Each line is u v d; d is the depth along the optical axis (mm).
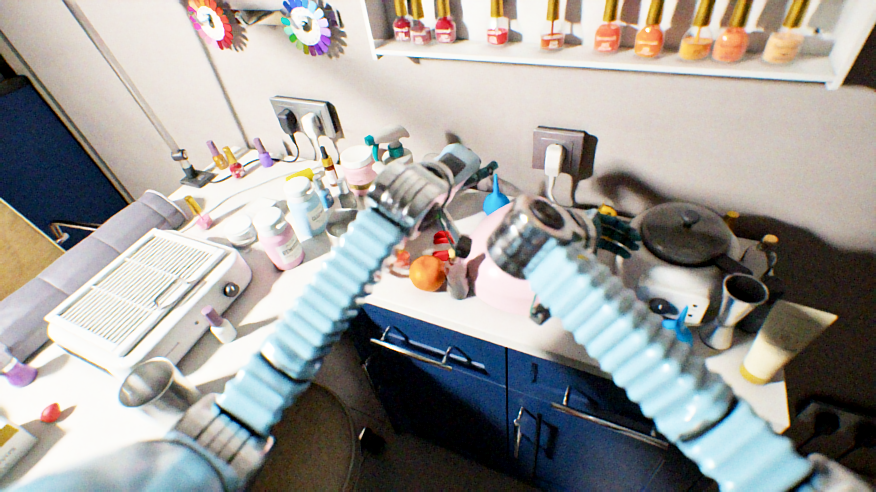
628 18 593
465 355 796
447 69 775
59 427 645
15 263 1146
